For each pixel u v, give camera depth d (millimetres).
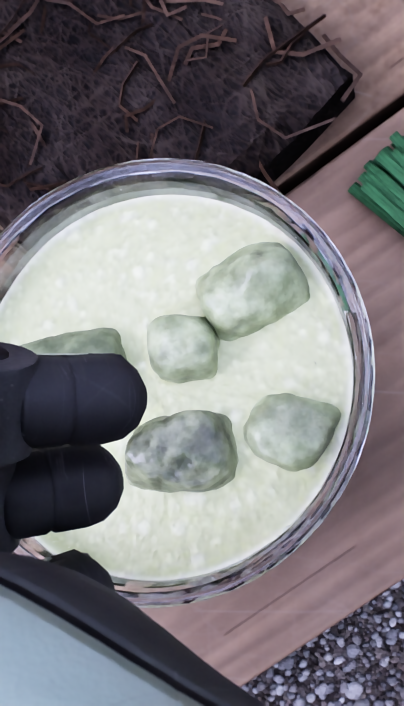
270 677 1115
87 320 201
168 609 303
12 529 129
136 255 201
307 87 299
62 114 319
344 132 315
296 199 315
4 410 115
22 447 119
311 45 300
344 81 298
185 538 188
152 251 200
